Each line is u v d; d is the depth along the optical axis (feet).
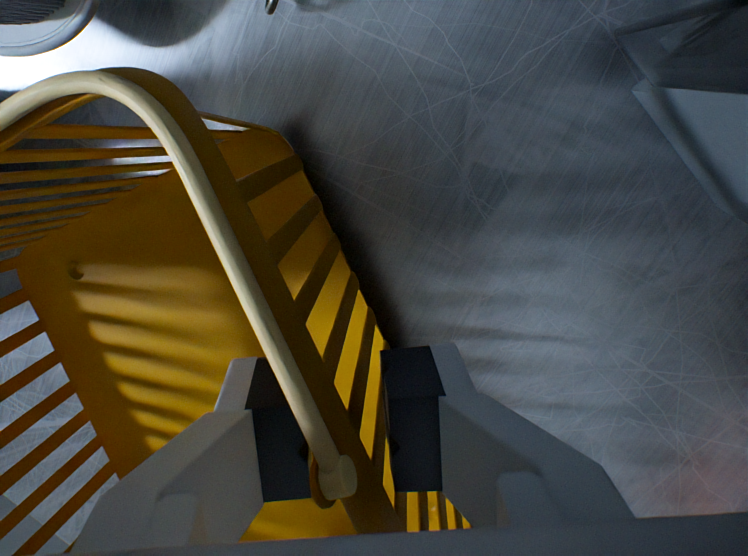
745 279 0.411
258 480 0.276
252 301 0.226
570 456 0.216
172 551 0.165
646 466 0.458
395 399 0.269
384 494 0.259
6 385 0.524
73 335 0.592
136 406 0.598
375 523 0.245
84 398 0.584
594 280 0.443
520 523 0.188
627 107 0.414
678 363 0.436
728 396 0.429
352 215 0.495
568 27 0.415
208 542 0.243
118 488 0.220
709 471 0.444
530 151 0.440
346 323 0.374
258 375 0.298
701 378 0.433
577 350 0.458
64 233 0.561
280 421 0.272
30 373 0.547
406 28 0.451
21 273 0.575
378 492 0.254
